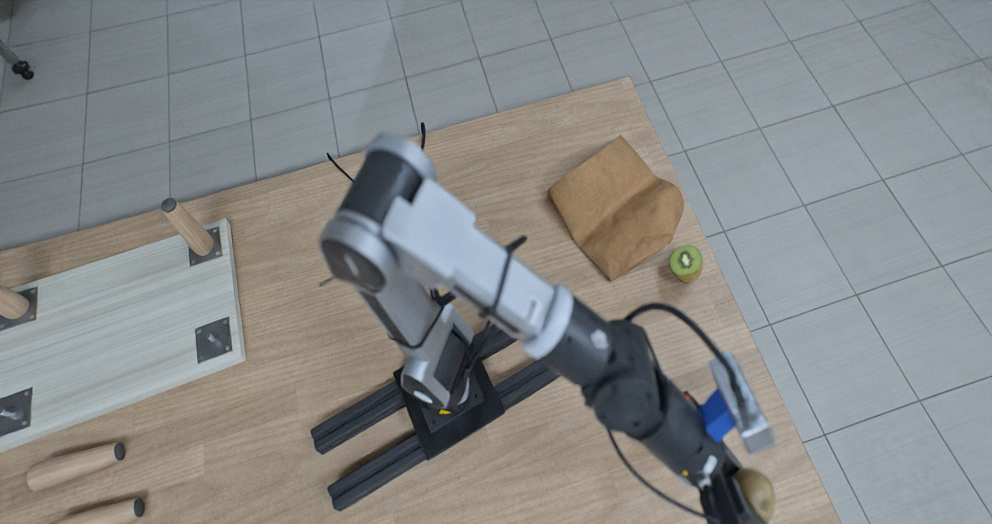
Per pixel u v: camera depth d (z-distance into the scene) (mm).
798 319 1787
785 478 767
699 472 498
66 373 834
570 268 907
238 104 2217
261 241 942
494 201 964
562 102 1053
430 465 784
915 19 2319
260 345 864
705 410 507
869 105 2141
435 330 616
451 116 2165
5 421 805
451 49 2314
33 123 2194
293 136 2142
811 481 764
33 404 816
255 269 920
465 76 2249
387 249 397
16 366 841
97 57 2337
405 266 420
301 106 2207
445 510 759
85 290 890
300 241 940
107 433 814
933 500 1559
